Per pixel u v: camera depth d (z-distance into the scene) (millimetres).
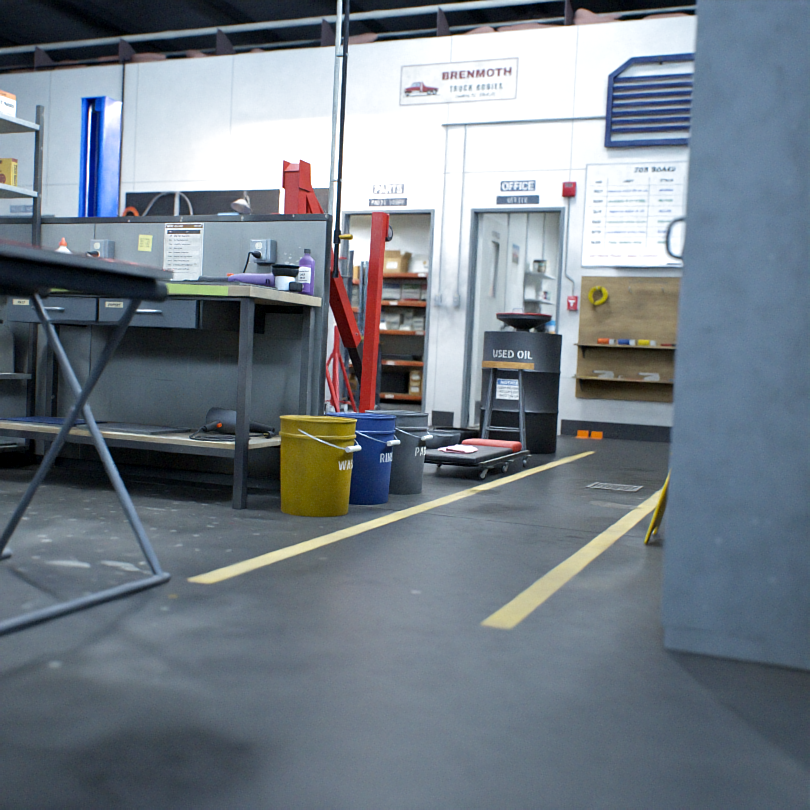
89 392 2607
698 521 2157
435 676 1918
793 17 2064
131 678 1822
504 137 9190
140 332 4720
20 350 5003
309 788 1394
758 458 2108
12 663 1875
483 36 9248
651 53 8667
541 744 1598
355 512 3917
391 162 9629
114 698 1714
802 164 2063
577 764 1524
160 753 1490
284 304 4250
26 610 2251
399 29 14743
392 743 1572
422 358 14050
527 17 14389
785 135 2075
